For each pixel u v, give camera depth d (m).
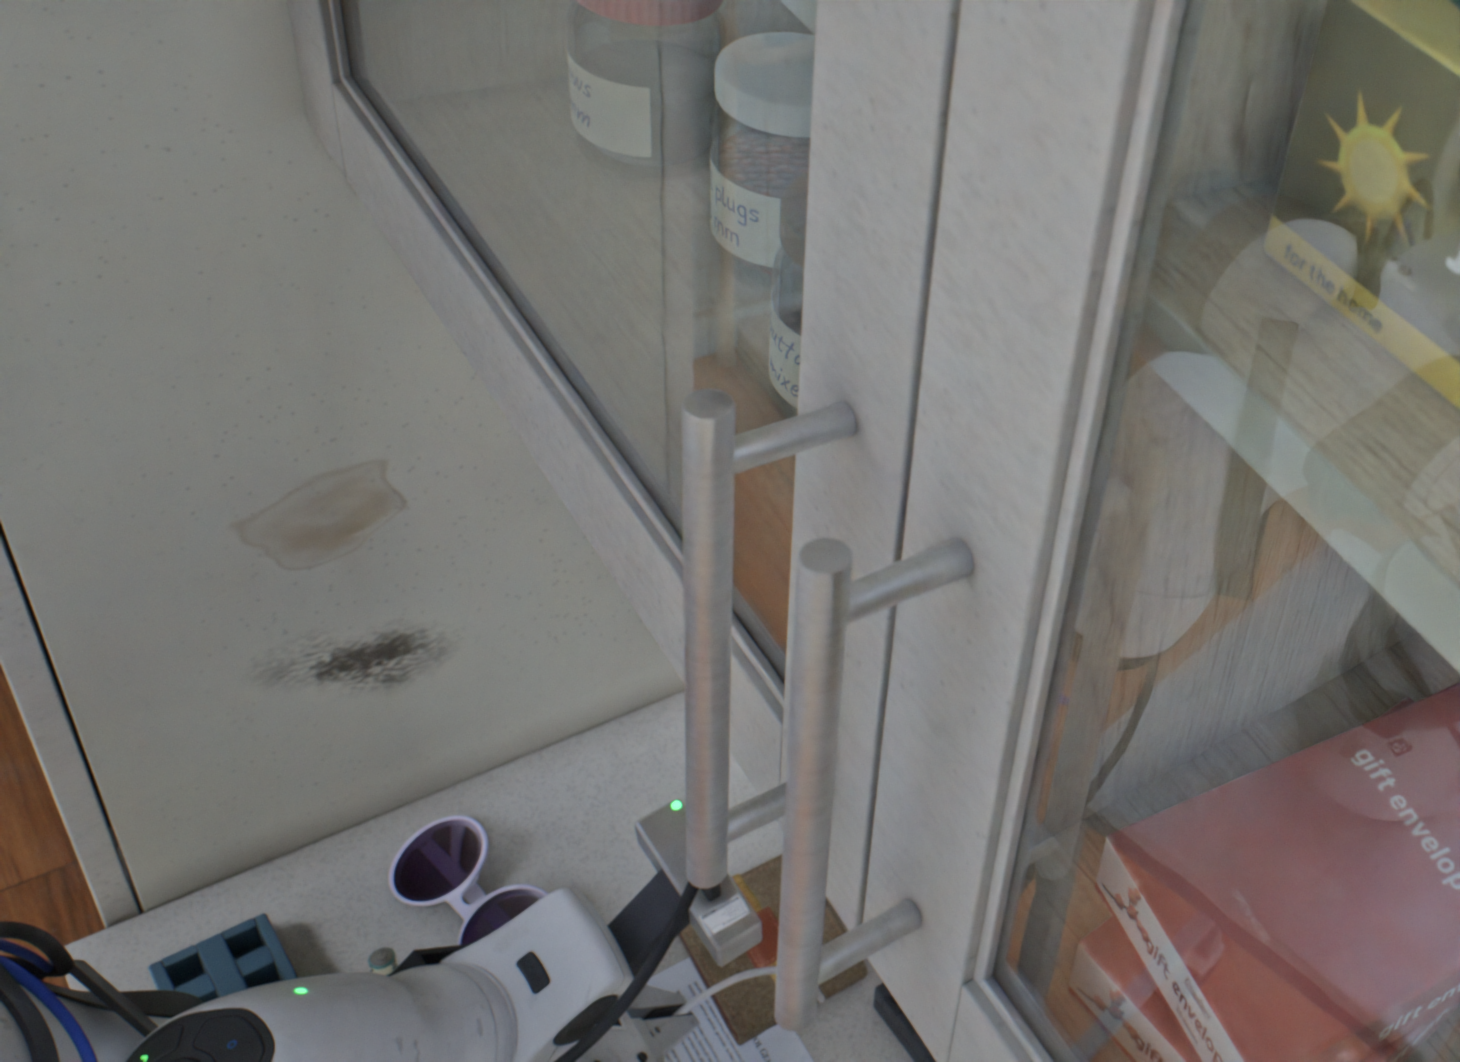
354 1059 0.695
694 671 0.437
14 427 0.783
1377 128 0.355
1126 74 0.295
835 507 0.446
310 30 0.732
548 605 1.094
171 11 0.723
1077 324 0.330
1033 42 0.312
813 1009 0.471
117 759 0.933
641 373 0.695
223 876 1.038
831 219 0.398
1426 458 0.349
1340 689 0.661
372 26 0.768
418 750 1.090
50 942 0.668
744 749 0.566
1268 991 0.481
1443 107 0.340
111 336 0.789
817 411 0.416
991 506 0.379
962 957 0.471
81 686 0.889
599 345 0.702
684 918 0.788
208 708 0.955
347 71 0.730
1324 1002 0.483
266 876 1.046
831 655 0.373
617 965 0.807
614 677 1.181
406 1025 0.727
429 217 0.679
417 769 1.100
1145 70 0.295
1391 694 0.667
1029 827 0.448
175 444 0.844
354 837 1.082
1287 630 0.604
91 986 0.712
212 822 1.007
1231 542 0.531
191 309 0.808
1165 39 0.289
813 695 0.380
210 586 0.908
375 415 0.915
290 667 0.978
